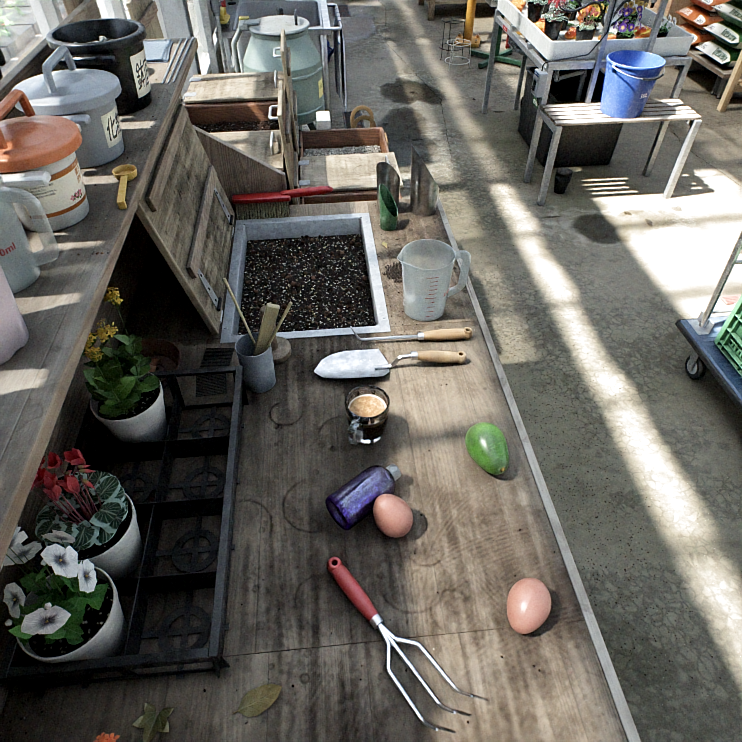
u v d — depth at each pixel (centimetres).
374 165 211.9
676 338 241.7
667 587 165.8
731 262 195.7
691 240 294.9
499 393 112.3
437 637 79.7
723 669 150.1
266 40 232.3
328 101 319.1
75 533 74.3
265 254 154.2
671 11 462.9
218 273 131.1
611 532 178.3
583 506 184.9
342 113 417.0
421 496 95.8
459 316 129.0
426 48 523.7
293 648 78.8
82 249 70.4
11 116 86.9
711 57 417.6
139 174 84.4
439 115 413.1
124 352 93.5
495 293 264.5
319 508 94.4
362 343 122.9
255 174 155.4
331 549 89.2
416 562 87.6
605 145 345.8
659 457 198.4
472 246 292.3
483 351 120.8
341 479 98.4
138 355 98.7
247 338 110.2
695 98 432.8
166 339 124.2
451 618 81.5
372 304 140.4
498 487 97.0
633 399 217.5
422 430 105.8
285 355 118.0
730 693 146.1
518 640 79.4
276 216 160.5
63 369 55.7
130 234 135.4
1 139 63.7
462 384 114.1
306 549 89.2
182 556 88.5
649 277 272.5
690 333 215.1
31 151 65.3
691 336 214.1
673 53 298.6
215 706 73.9
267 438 104.8
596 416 211.7
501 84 456.8
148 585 82.4
